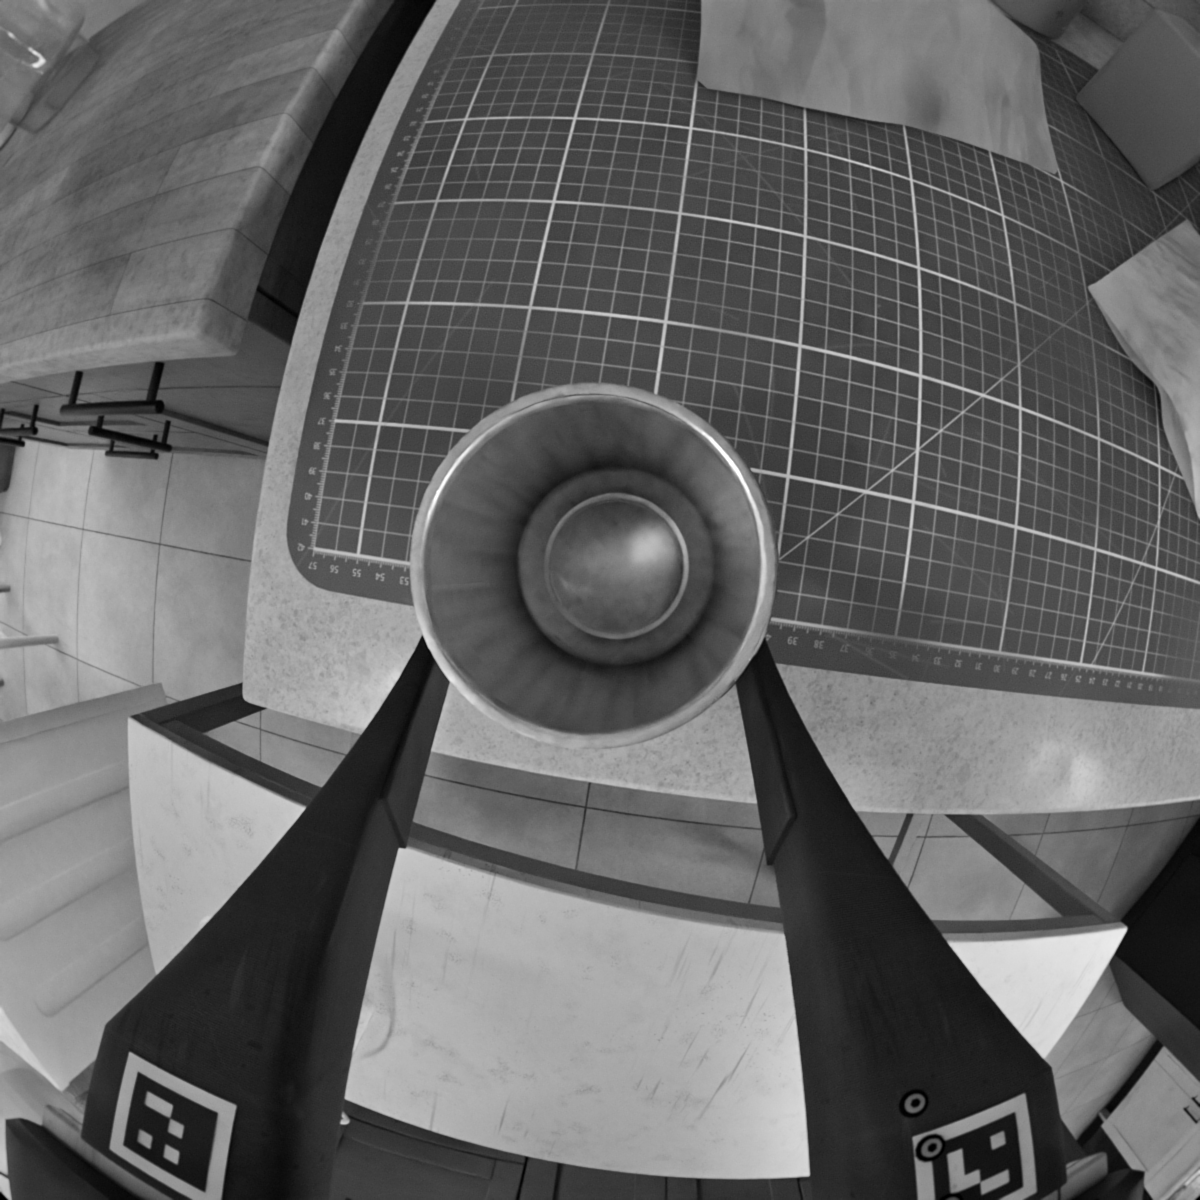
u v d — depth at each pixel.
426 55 0.208
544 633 0.202
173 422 0.640
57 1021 0.431
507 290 0.206
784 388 0.202
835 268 0.198
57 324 0.226
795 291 0.200
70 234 0.225
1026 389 0.195
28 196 0.230
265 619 0.219
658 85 0.199
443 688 0.122
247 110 0.214
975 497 0.198
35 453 1.223
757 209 0.199
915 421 0.199
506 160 0.205
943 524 0.199
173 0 0.218
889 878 0.073
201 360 0.349
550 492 0.200
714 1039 0.384
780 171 0.198
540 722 0.095
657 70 0.199
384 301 0.209
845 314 0.199
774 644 0.205
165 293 0.219
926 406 0.198
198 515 1.179
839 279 0.198
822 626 0.203
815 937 0.069
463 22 0.203
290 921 0.064
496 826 1.155
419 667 0.112
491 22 0.202
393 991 0.399
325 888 0.069
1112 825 1.065
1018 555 0.197
